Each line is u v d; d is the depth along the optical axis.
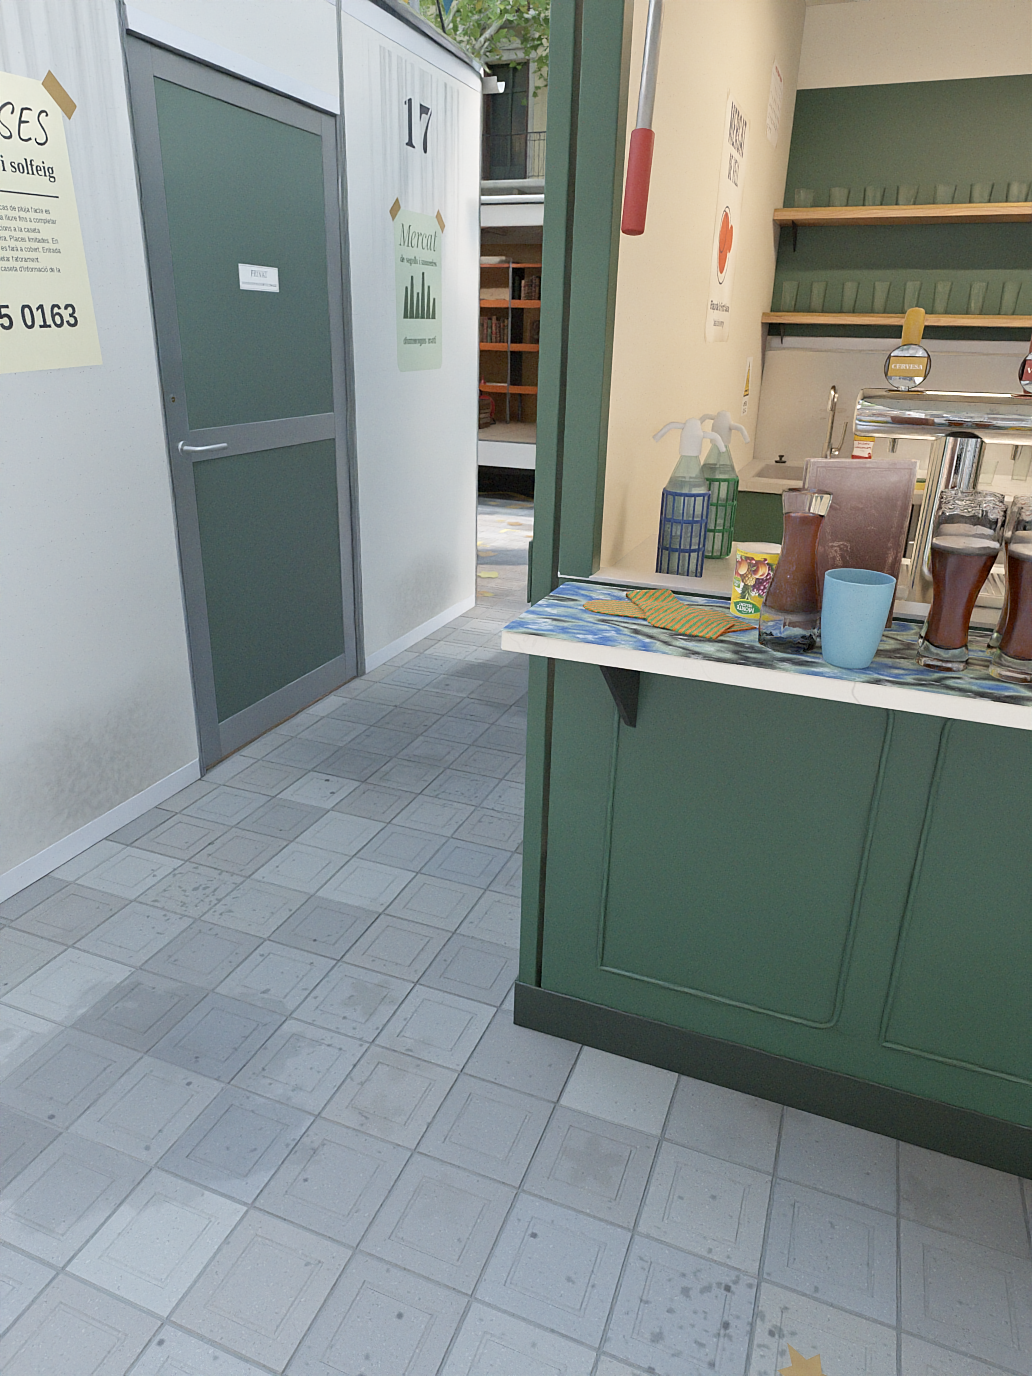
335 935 2.194
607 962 1.791
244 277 2.802
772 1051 1.717
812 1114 1.724
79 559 2.351
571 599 1.443
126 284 2.359
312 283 3.128
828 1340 1.338
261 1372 1.279
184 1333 1.329
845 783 1.498
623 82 1.301
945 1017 1.567
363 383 3.490
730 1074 1.762
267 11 2.695
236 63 2.605
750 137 2.615
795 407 3.638
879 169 3.294
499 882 2.422
